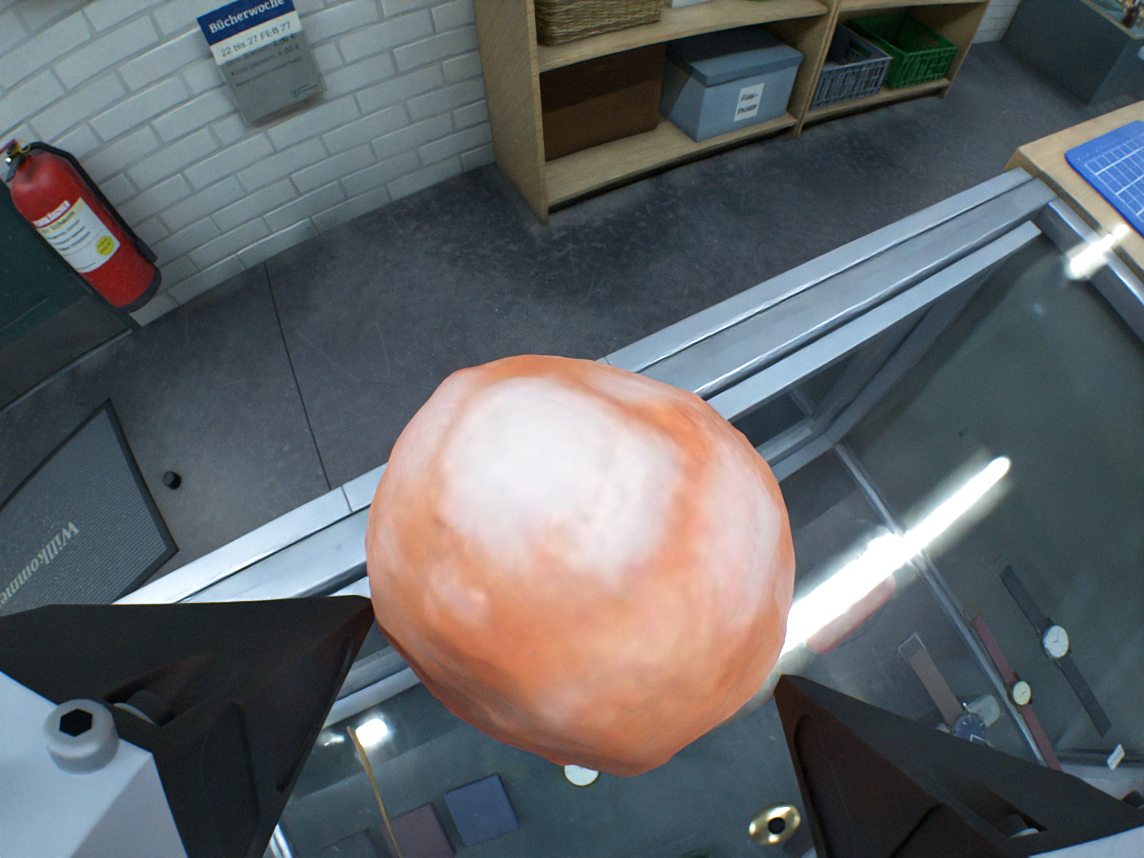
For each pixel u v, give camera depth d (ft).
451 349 4.474
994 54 7.316
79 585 3.533
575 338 4.499
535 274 4.813
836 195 5.307
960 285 1.029
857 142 5.764
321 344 4.533
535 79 3.689
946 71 5.994
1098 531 1.396
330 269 4.923
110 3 2.476
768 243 4.970
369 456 4.058
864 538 2.367
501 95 4.392
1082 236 1.055
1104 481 1.327
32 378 4.308
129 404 4.312
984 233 1.036
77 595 3.494
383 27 3.772
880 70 5.552
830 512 2.430
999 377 1.603
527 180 4.869
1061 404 1.402
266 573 0.738
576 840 1.840
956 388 1.809
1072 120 6.497
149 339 4.641
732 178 5.395
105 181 3.442
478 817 1.815
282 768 0.203
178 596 0.727
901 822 0.180
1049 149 1.174
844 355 0.950
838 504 2.445
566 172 5.022
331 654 0.250
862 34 5.739
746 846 1.802
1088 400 1.302
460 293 4.736
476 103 4.837
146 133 3.371
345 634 0.269
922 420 2.046
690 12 4.091
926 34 5.921
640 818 1.876
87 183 3.084
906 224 1.053
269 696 0.180
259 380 4.386
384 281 4.827
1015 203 1.091
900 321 0.980
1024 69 7.170
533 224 5.098
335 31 3.594
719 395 0.896
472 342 4.500
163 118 3.363
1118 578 1.355
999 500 1.796
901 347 1.861
